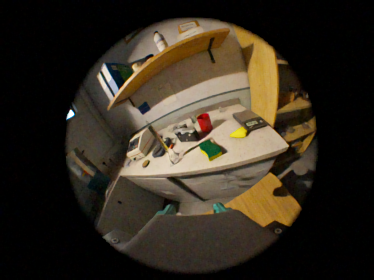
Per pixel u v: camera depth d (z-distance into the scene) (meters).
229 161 0.288
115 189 0.481
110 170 0.813
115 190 0.477
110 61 0.319
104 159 0.747
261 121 0.322
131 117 0.821
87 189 0.403
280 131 0.528
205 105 0.704
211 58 0.402
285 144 0.202
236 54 0.346
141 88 0.595
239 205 0.230
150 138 0.691
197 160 0.359
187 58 0.426
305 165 0.457
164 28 0.218
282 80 0.339
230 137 0.376
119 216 0.407
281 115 0.582
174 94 0.645
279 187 0.186
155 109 0.757
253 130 0.339
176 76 0.536
